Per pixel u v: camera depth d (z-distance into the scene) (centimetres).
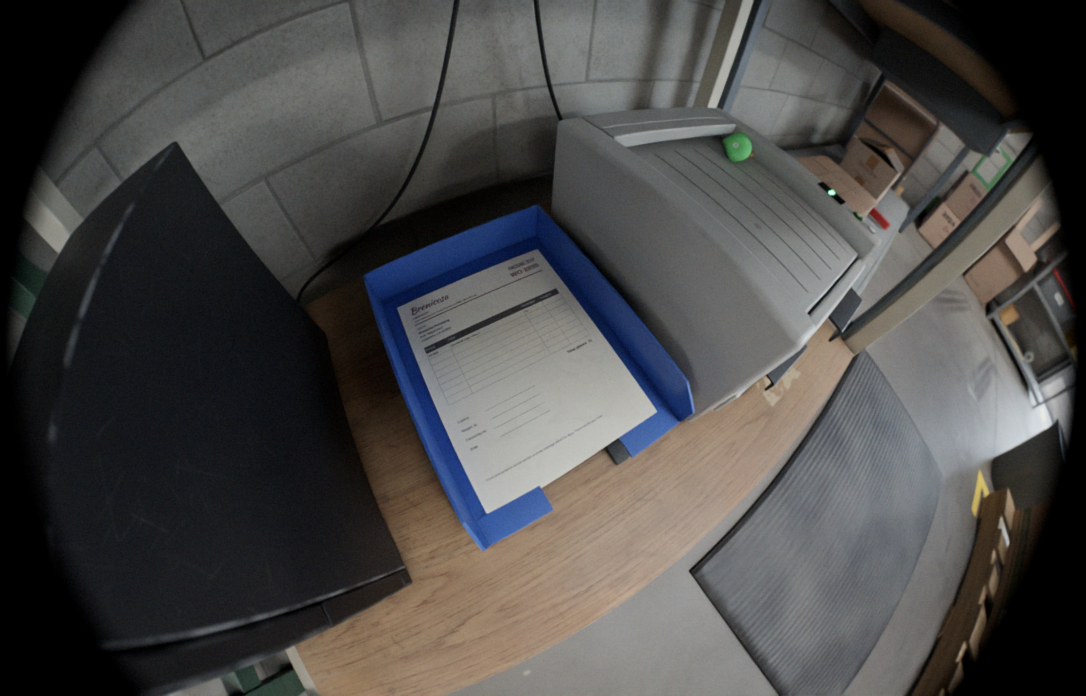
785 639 37.8
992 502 37.7
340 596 16.8
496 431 33.3
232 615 7.8
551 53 43.5
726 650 39.1
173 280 13.0
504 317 40.1
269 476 17.1
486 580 31.3
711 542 50.1
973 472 49.7
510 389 35.6
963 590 28.6
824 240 33.3
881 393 64.9
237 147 28.6
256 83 24.1
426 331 38.7
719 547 48.8
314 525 19.3
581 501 36.3
